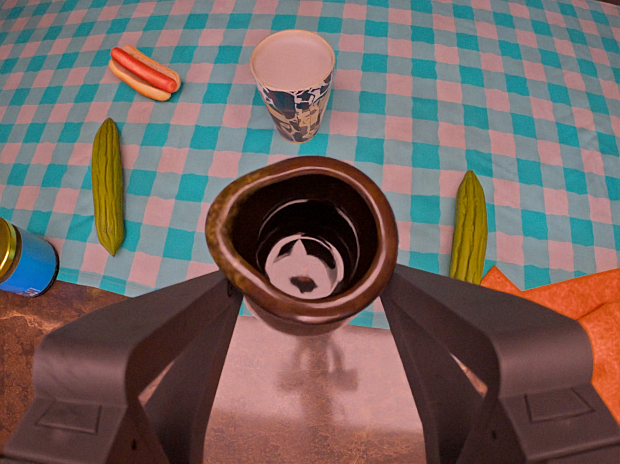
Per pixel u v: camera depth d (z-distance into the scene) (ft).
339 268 0.621
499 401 0.186
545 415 0.172
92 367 0.188
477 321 0.219
